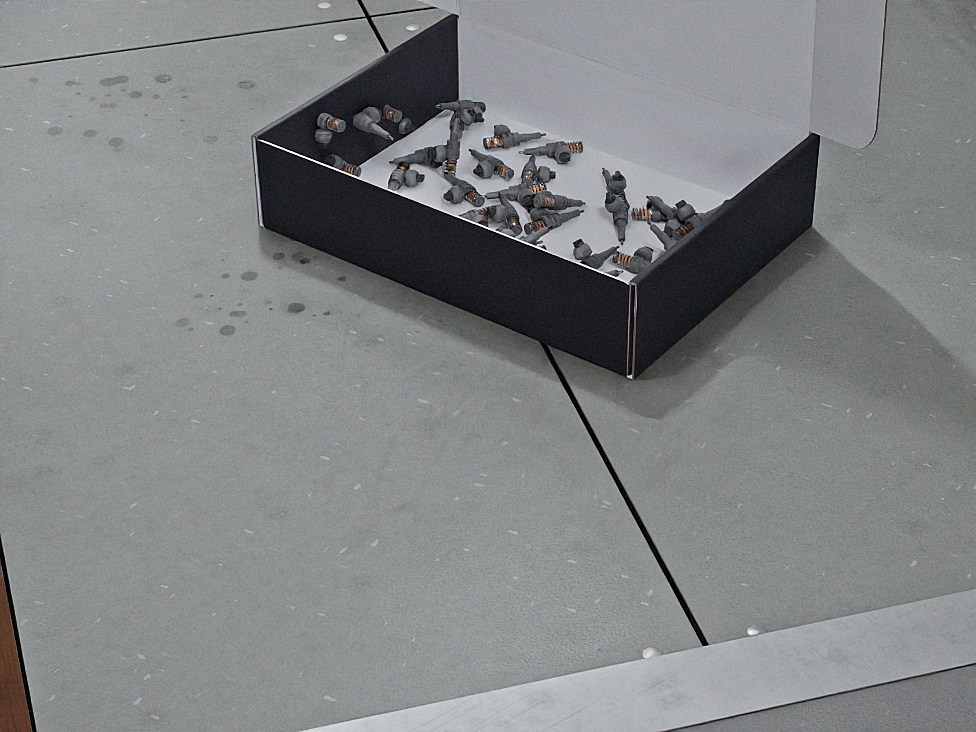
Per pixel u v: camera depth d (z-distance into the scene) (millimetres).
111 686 1202
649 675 1204
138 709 1188
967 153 1668
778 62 1525
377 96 1645
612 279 1397
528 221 1591
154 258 1557
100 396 1422
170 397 1421
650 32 1583
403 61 1657
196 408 1411
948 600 1252
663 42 1580
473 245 1461
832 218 1593
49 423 1399
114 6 1885
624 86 1626
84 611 1253
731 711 1181
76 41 1832
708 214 1560
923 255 1552
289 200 1556
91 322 1492
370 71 1626
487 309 1484
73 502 1333
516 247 1437
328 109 1600
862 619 1239
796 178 1531
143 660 1219
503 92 1705
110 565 1285
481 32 1688
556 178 1640
